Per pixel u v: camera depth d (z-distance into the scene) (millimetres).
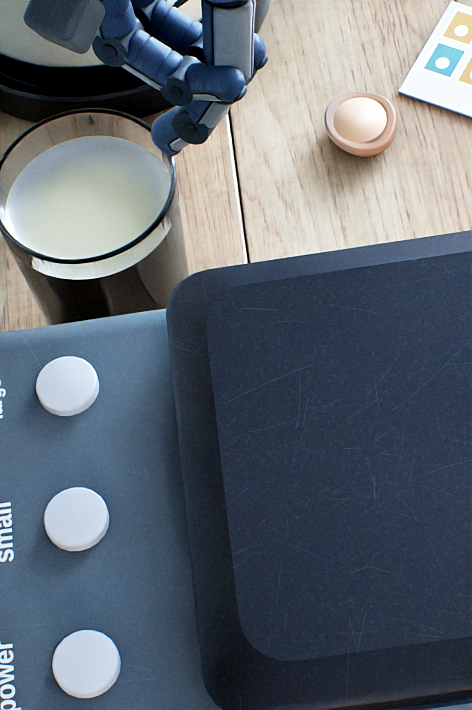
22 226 778
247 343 557
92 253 767
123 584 545
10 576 550
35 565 551
